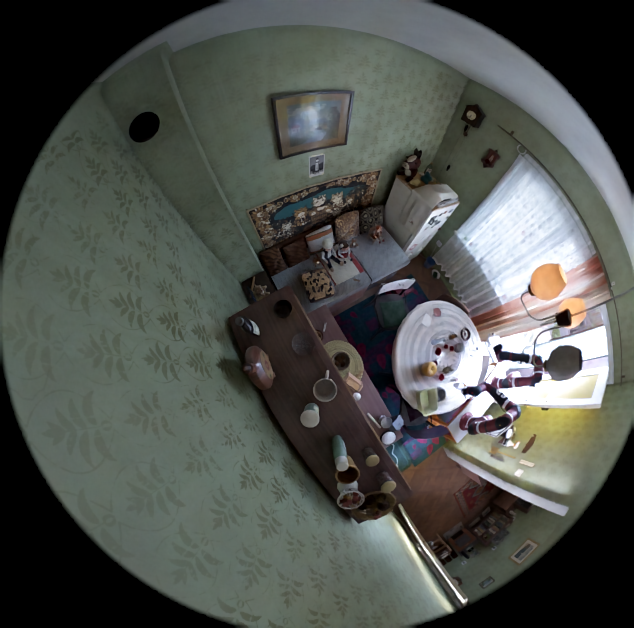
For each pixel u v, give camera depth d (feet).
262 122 2.164
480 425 3.101
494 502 3.953
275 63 1.018
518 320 4.746
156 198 1.489
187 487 0.508
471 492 5.021
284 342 2.517
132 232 0.963
